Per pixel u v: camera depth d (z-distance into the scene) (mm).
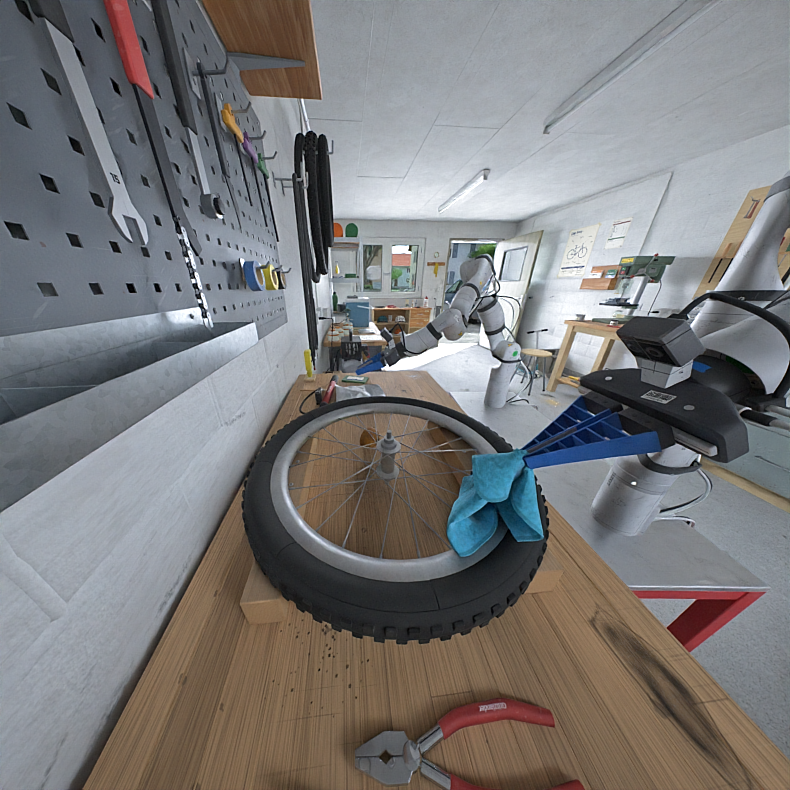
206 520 390
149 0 286
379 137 1787
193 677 245
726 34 1053
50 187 199
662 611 973
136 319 250
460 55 1148
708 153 2014
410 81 1295
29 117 171
